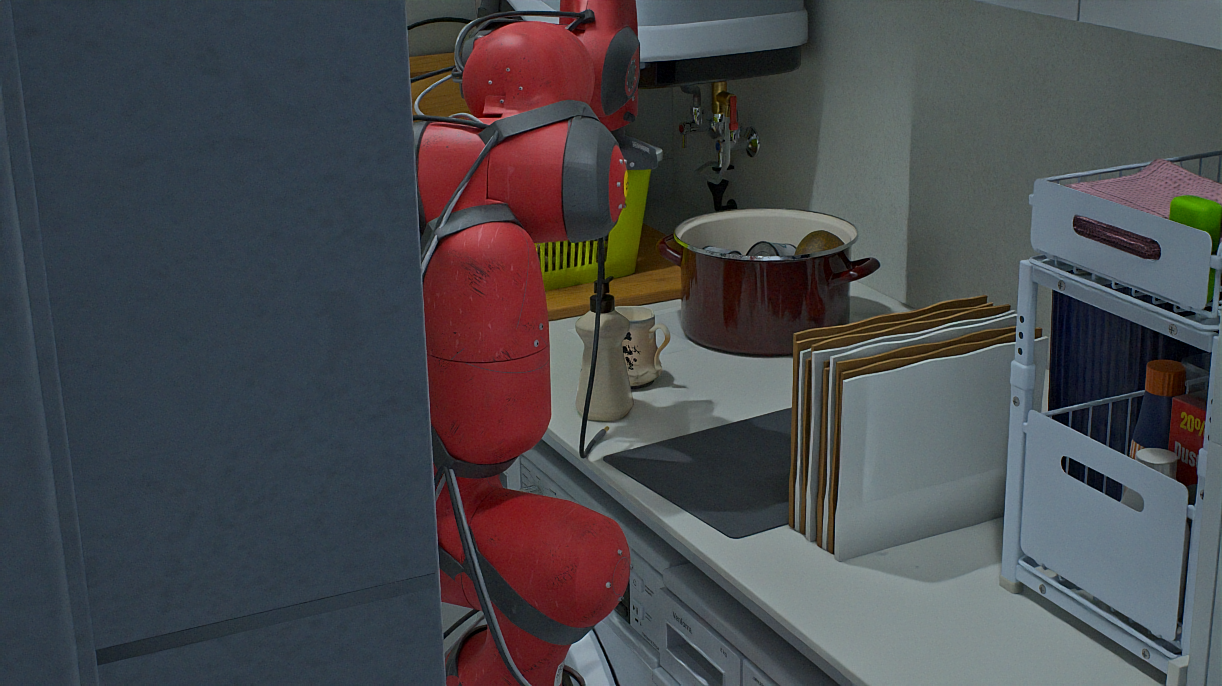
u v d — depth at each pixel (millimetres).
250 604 440
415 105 1722
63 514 369
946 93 2489
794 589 1797
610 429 2215
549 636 1539
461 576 1546
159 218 403
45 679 363
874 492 1849
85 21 384
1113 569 1629
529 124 1529
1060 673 1628
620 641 2194
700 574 2015
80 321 402
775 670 1819
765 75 2694
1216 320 1520
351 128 416
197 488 425
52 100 385
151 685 435
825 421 1833
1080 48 2223
